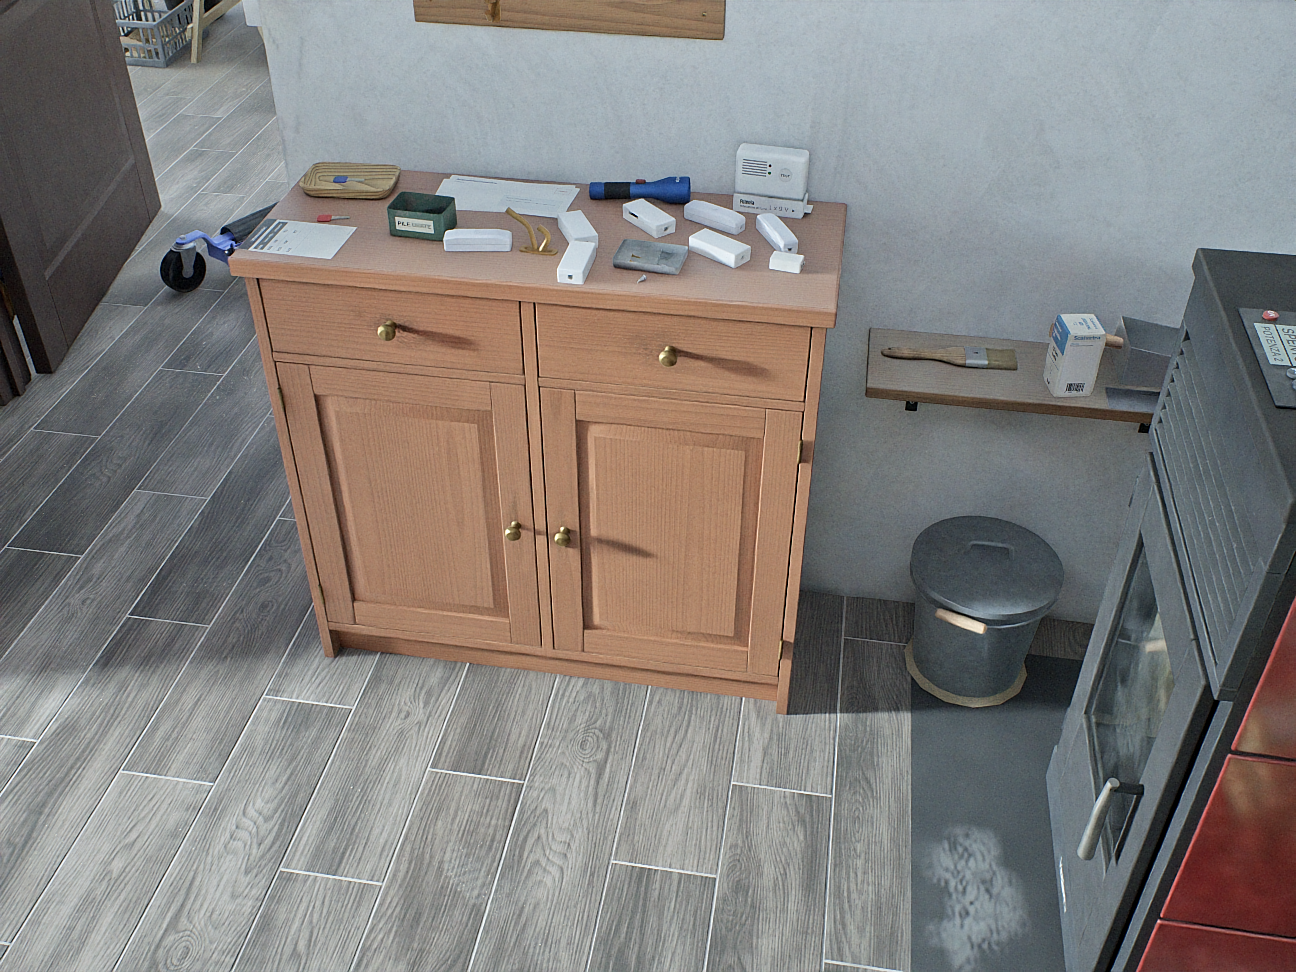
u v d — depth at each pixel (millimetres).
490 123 2084
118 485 2850
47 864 2067
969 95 1929
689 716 2320
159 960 1933
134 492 2831
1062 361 1986
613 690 2369
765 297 1816
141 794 2178
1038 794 2182
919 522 2435
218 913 1997
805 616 2527
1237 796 1425
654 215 1970
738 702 2347
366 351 1984
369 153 2155
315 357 2007
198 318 3425
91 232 3420
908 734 2288
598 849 2092
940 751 2255
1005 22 1860
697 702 2347
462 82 2047
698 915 1997
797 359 1865
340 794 2179
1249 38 1820
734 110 2006
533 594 2243
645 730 2293
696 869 2063
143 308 3465
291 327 1980
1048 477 2320
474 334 1932
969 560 2252
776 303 1802
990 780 2205
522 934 1969
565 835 2114
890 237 2092
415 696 2356
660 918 1992
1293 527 1204
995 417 2267
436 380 1996
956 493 2380
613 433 2006
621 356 1912
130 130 3687
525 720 2311
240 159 4235
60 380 3184
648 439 2001
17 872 2055
